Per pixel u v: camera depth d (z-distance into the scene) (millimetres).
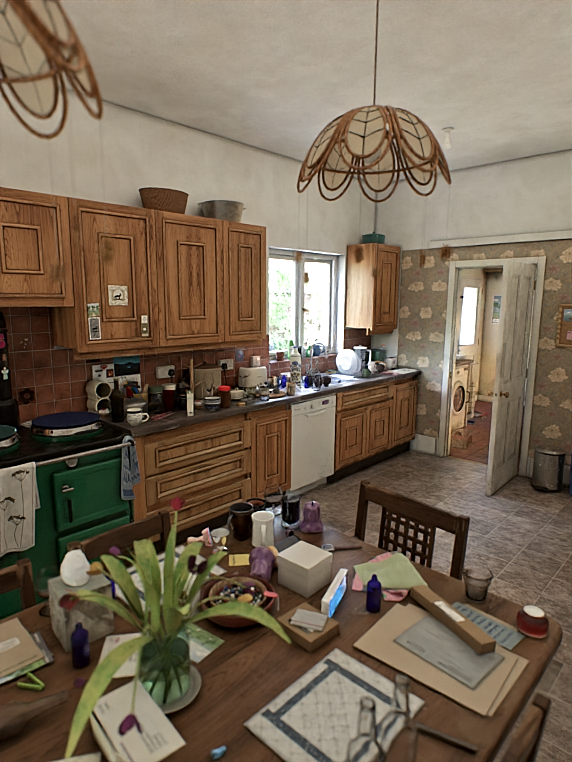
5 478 2355
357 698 1169
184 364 3551
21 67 893
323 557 1614
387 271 5271
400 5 2162
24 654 1300
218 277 3641
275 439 3875
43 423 2774
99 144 3241
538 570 3125
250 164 4184
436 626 1421
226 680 1229
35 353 3100
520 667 1272
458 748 1046
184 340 3491
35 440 2742
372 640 1365
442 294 5151
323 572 1619
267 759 1019
